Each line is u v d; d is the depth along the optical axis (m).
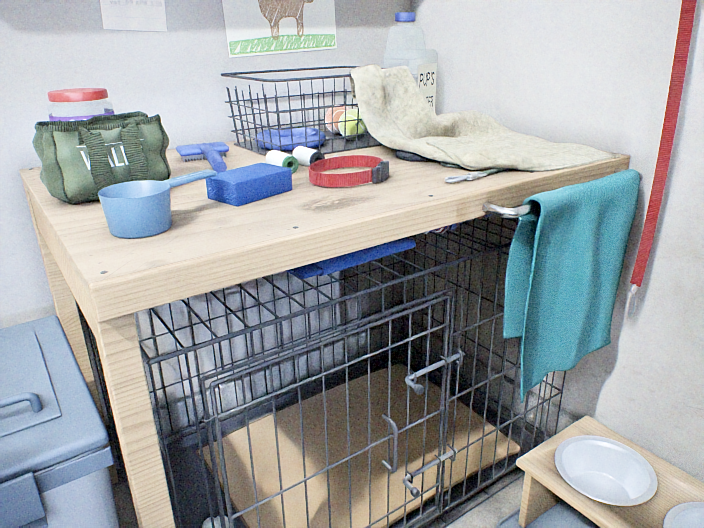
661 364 1.079
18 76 0.984
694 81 0.913
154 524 0.684
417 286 1.668
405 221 0.748
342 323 1.573
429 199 0.789
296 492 1.179
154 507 0.676
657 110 0.972
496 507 1.197
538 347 0.939
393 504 1.158
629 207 0.951
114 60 1.064
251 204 0.784
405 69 1.114
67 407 0.738
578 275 0.913
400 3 1.393
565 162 0.962
